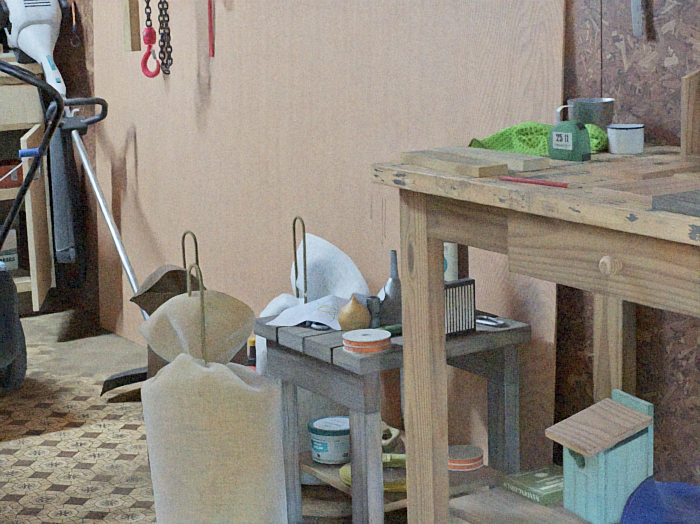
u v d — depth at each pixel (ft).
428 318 9.219
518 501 9.692
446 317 10.356
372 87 12.393
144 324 10.879
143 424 13.814
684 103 8.716
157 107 15.822
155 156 15.963
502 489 9.919
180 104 15.365
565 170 8.742
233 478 10.211
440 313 9.254
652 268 7.407
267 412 10.312
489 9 11.017
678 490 9.614
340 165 12.908
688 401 9.873
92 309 18.314
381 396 12.678
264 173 14.027
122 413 14.173
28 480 12.399
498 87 11.008
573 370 10.823
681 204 7.186
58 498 11.958
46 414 14.217
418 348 9.352
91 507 11.737
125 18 15.349
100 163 17.199
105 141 17.028
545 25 10.509
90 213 17.973
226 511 10.213
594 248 7.750
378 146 12.394
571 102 9.797
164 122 15.712
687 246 7.184
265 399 10.315
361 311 10.520
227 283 14.834
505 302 11.157
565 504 9.537
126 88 16.433
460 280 10.435
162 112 15.732
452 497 11.699
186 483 10.297
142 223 16.380
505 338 10.569
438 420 9.366
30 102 17.674
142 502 11.812
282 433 11.128
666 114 9.701
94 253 18.030
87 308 18.446
